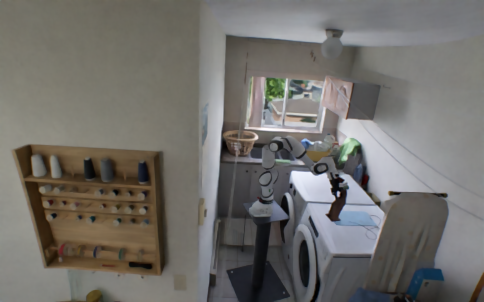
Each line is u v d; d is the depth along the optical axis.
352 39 2.377
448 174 1.810
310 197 2.572
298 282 2.401
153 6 0.983
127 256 1.403
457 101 1.777
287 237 2.738
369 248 1.916
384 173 2.642
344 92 2.985
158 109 1.127
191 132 1.167
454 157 1.770
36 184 1.219
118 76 1.075
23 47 1.028
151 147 1.189
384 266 1.824
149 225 1.332
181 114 1.137
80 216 1.278
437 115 1.940
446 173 1.828
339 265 1.892
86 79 1.075
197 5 0.986
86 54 1.040
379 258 1.799
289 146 2.082
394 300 1.664
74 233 1.346
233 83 3.707
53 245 1.342
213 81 1.804
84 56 1.042
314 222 2.223
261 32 2.533
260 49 3.413
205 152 1.478
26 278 1.455
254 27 2.124
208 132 1.630
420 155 2.113
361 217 2.298
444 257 1.816
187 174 1.241
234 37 3.356
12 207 1.291
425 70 2.088
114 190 1.221
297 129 4.064
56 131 1.153
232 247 3.248
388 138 2.604
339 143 3.803
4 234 1.346
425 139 2.061
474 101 1.673
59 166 1.169
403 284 1.879
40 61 1.045
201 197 1.438
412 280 1.708
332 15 1.239
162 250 1.365
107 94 1.100
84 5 0.976
